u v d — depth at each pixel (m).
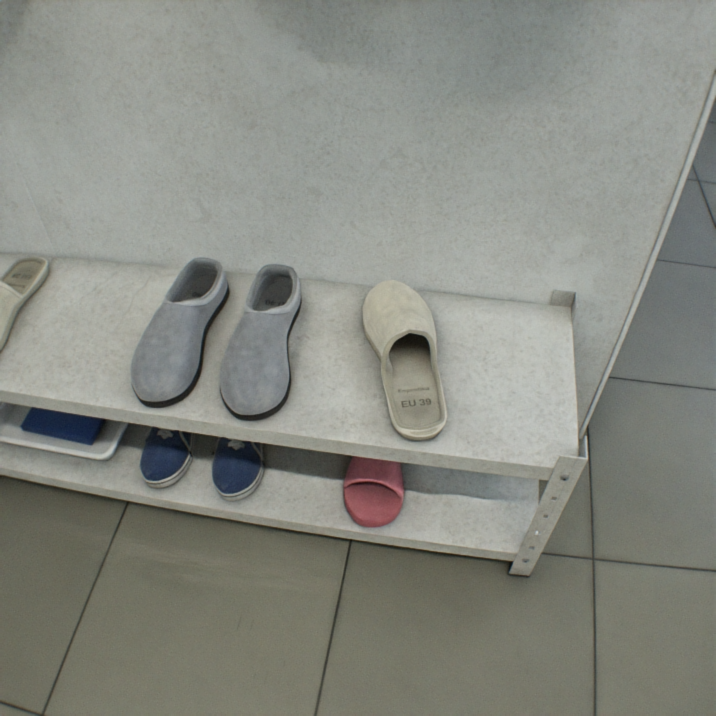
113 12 0.690
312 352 0.868
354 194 0.841
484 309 0.916
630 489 1.081
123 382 0.840
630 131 0.700
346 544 1.031
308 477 1.025
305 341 0.882
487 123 0.729
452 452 0.759
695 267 1.468
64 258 1.018
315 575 0.996
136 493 1.008
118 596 0.972
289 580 0.991
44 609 0.954
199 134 0.807
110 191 0.904
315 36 0.682
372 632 0.934
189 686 0.881
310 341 0.882
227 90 0.752
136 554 1.021
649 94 0.661
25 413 1.113
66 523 1.058
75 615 0.950
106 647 0.917
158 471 0.989
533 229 0.832
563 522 1.045
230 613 0.956
